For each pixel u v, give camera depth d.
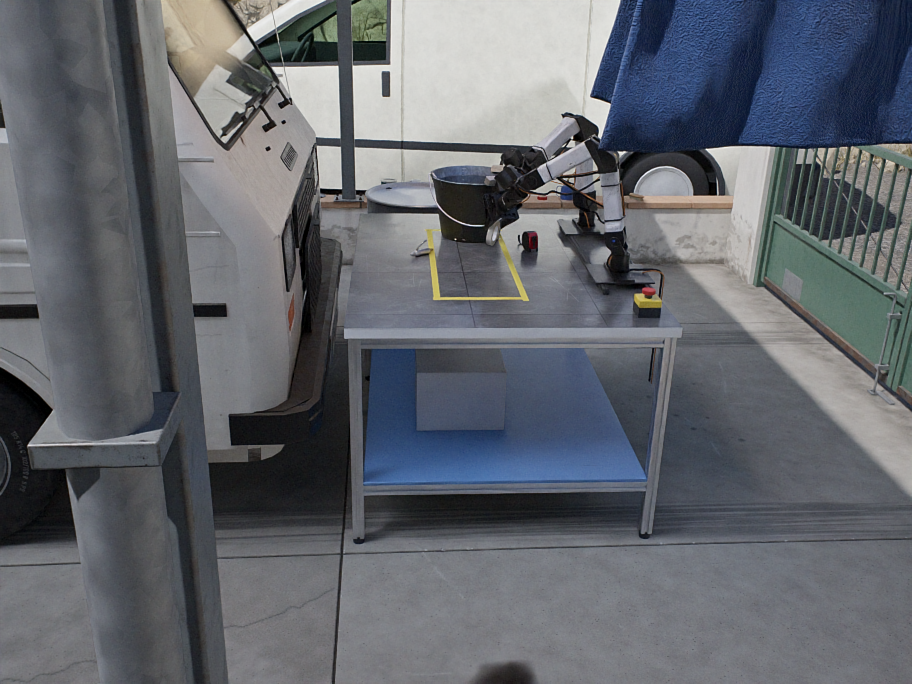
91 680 2.299
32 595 2.595
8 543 2.818
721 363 4.224
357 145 6.049
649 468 2.808
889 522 3.041
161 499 0.664
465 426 3.078
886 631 2.541
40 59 0.511
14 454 2.660
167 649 0.699
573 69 5.756
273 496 3.090
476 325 2.589
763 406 3.819
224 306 2.478
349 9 4.899
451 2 5.717
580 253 3.201
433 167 6.078
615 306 2.761
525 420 3.162
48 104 0.520
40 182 0.539
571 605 2.603
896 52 0.660
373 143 6.033
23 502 2.721
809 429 3.639
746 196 5.296
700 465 3.353
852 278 4.232
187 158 2.319
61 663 2.351
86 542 0.643
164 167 0.644
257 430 2.643
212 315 2.485
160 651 0.692
